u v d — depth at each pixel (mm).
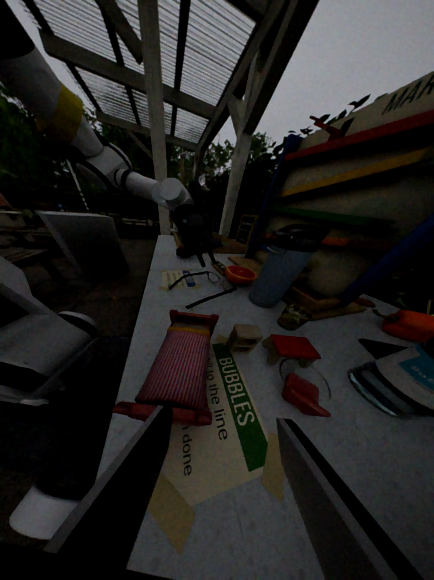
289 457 53
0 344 220
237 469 119
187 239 373
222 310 320
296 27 614
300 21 601
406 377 144
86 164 339
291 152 451
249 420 149
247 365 206
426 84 227
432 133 224
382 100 273
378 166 258
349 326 311
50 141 10039
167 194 323
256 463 123
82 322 342
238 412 154
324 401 172
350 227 334
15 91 233
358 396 181
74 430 420
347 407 169
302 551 92
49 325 279
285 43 651
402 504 112
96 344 420
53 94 243
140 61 742
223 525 97
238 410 156
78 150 320
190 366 133
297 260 249
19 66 207
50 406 470
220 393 169
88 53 1133
